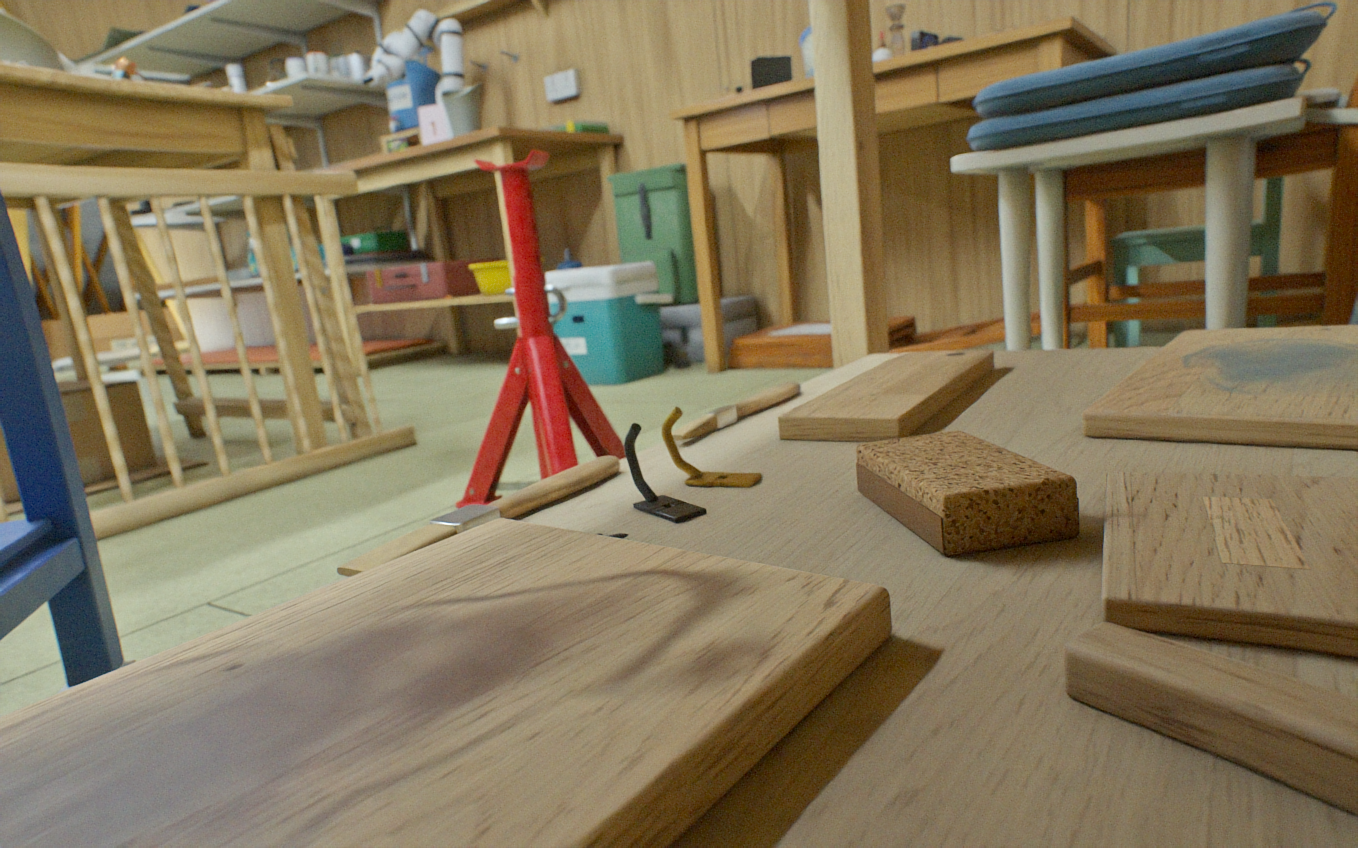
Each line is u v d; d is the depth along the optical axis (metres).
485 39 3.485
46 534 0.630
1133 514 0.371
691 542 0.431
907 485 0.407
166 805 0.223
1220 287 1.146
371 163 3.068
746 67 2.853
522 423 2.040
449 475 1.593
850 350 1.024
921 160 2.589
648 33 3.041
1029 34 1.823
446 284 3.185
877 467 0.445
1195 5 2.143
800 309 2.922
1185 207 2.233
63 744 0.263
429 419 2.249
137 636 0.985
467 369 3.325
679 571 0.339
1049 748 0.237
